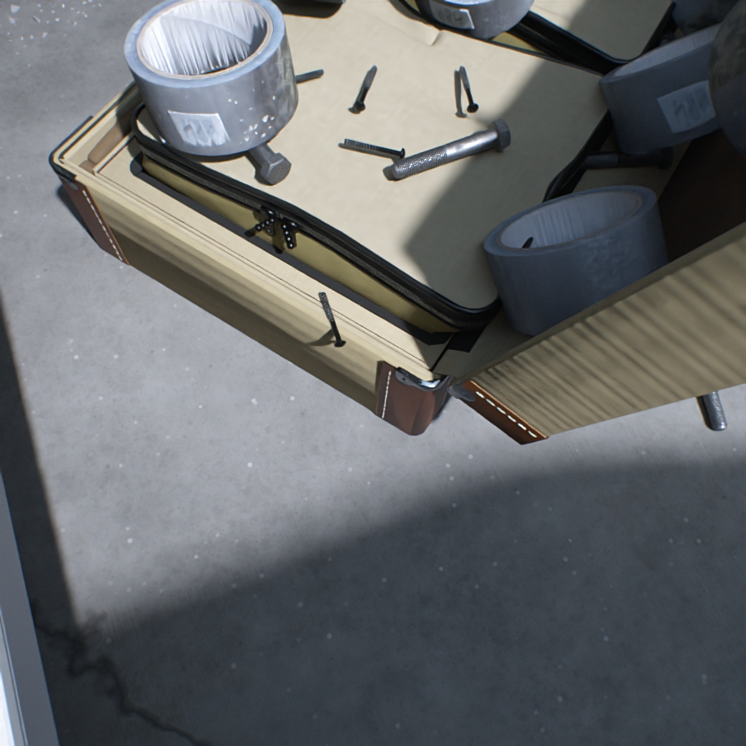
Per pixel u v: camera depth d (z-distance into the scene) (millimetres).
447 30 527
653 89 451
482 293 432
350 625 510
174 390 578
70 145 532
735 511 558
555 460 568
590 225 445
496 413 438
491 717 490
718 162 466
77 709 481
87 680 488
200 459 555
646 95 456
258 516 539
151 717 481
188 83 405
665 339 287
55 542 525
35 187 653
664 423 586
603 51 523
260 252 502
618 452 574
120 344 592
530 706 494
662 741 489
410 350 476
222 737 478
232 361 591
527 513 550
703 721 495
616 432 581
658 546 544
